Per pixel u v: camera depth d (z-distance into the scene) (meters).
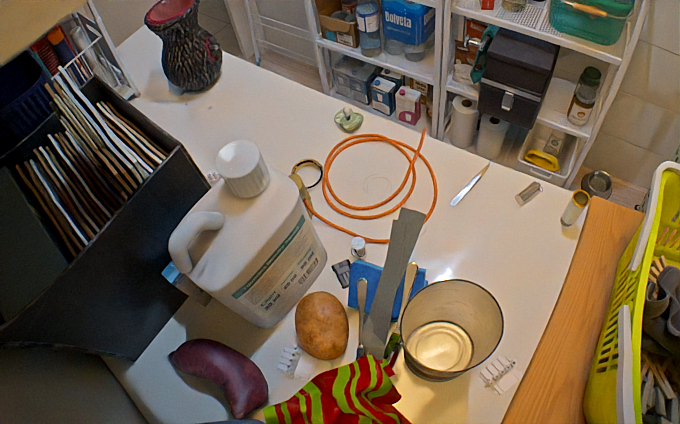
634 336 0.294
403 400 0.422
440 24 1.323
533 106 1.243
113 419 0.363
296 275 0.499
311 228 0.506
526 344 0.465
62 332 0.337
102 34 0.741
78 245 0.372
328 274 0.571
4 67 0.543
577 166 1.394
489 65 1.231
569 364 0.415
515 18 1.196
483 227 0.614
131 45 1.041
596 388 0.351
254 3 2.228
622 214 0.576
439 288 0.387
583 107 1.269
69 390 0.356
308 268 0.524
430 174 0.695
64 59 0.720
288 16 2.170
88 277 0.354
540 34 1.143
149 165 0.508
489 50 1.191
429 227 0.622
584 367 0.408
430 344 0.480
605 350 0.417
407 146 0.734
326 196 0.667
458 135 1.657
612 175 1.662
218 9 2.877
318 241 0.540
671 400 0.331
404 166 0.710
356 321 0.515
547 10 1.222
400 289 0.482
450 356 0.464
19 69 0.566
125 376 0.431
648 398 0.330
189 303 0.526
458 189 0.669
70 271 0.331
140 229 0.423
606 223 0.569
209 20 2.778
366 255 0.583
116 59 0.791
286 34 2.291
